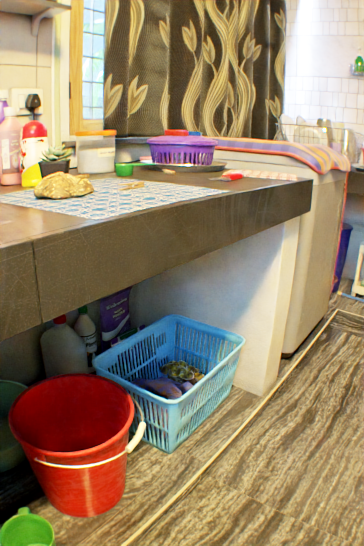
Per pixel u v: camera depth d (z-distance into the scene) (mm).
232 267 1291
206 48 1627
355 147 2073
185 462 1059
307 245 1355
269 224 950
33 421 929
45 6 926
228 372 1244
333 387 1461
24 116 1102
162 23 1292
